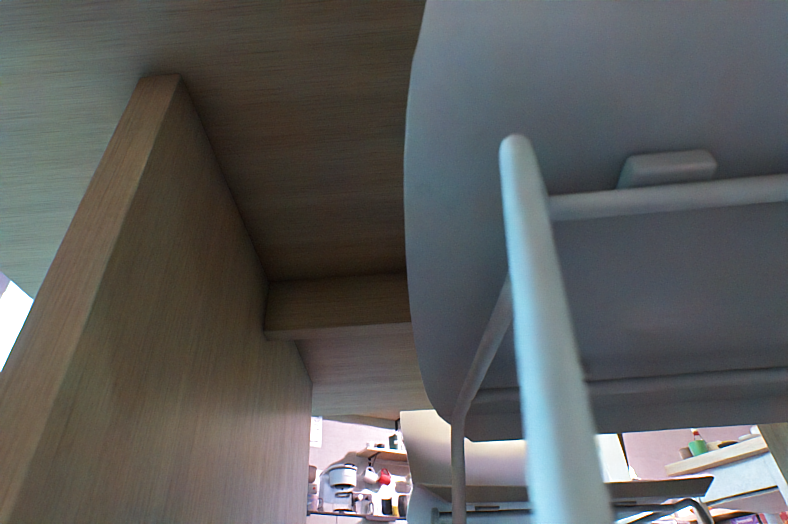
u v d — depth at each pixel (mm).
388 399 1148
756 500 2096
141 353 376
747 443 2004
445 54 220
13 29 447
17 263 712
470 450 1217
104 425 323
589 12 201
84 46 461
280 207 640
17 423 271
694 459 2168
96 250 347
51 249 690
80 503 294
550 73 212
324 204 638
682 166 217
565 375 94
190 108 504
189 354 461
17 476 253
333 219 661
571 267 294
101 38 456
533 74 213
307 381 1012
